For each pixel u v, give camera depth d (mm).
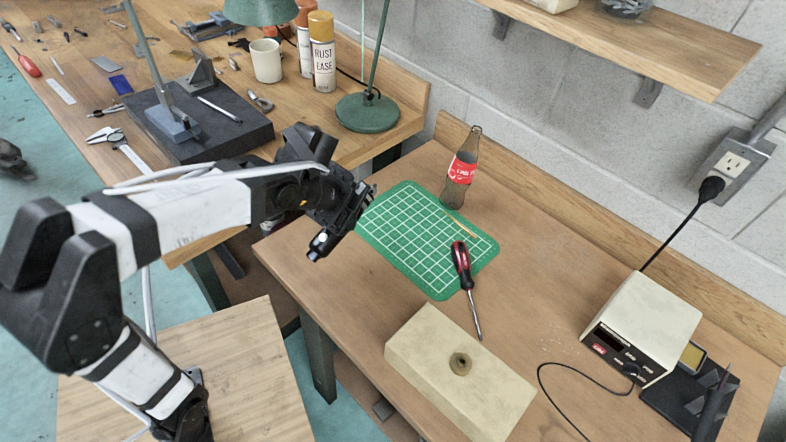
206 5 1468
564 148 895
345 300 791
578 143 861
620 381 729
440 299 805
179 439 558
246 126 954
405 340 678
